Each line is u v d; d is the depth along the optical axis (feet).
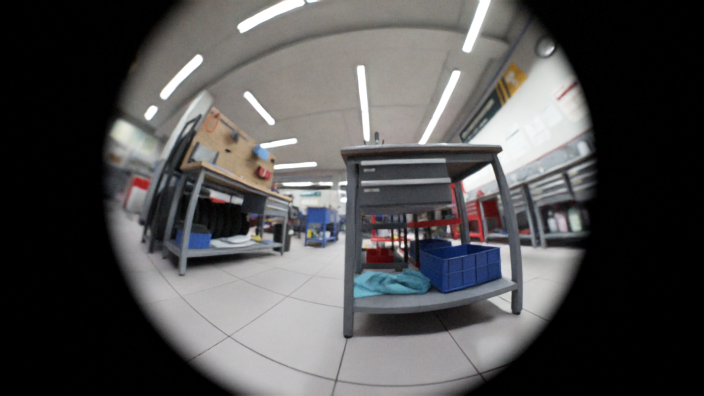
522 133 4.218
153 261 1.423
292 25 4.606
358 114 11.176
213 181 3.741
